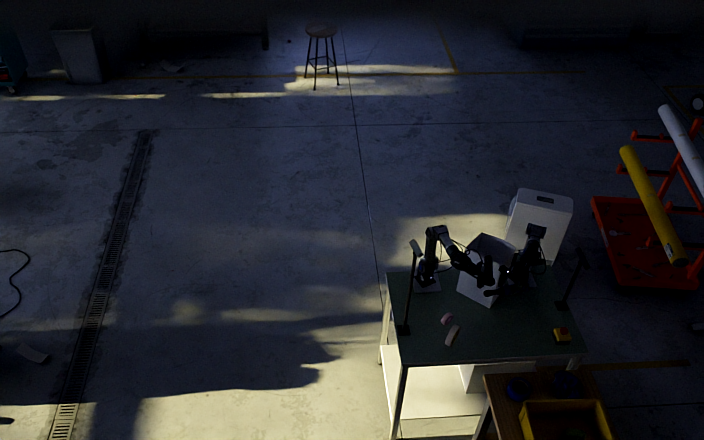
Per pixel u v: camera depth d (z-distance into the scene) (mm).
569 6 174
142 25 166
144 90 6299
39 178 5224
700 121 4317
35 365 3876
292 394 3773
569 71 6822
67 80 6402
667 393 3848
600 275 4571
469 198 5180
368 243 4754
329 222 4917
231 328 4127
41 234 4732
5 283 4363
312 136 5781
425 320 3134
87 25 165
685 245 4092
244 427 3605
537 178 5404
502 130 5938
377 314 4247
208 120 5931
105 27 165
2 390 3741
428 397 3528
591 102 6356
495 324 3127
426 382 3600
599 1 175
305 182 5279
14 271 4448
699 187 3976
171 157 5487
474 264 2827
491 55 7048
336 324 4174
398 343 3025
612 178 5432
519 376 2990
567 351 3017
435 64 6859
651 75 6805
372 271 4540
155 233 4773
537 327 3120
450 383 3599
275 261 4589
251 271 4509
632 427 3671
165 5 166
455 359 2965
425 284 3286
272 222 4900
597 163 5588
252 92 6325
